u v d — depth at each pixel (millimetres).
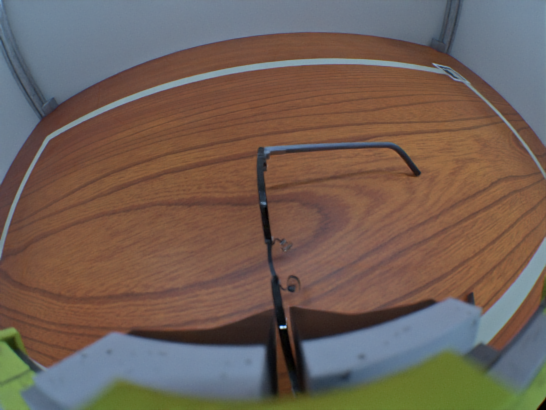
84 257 137
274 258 132
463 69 356
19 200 192
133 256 138
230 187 167
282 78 270
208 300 119
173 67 351
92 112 297
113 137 232
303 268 127
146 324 109
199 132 212
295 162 177
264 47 364
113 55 375
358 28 426
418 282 110
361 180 161
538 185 128
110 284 124
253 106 231
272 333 58
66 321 102
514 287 80
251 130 206
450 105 229
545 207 107
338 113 214
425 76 286
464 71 347
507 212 122
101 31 309
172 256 137
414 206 143
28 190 201
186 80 299
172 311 115
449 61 379
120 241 145
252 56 334
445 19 344
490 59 276
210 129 213
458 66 365
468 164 162
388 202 147
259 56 332
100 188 181
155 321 110
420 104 226
